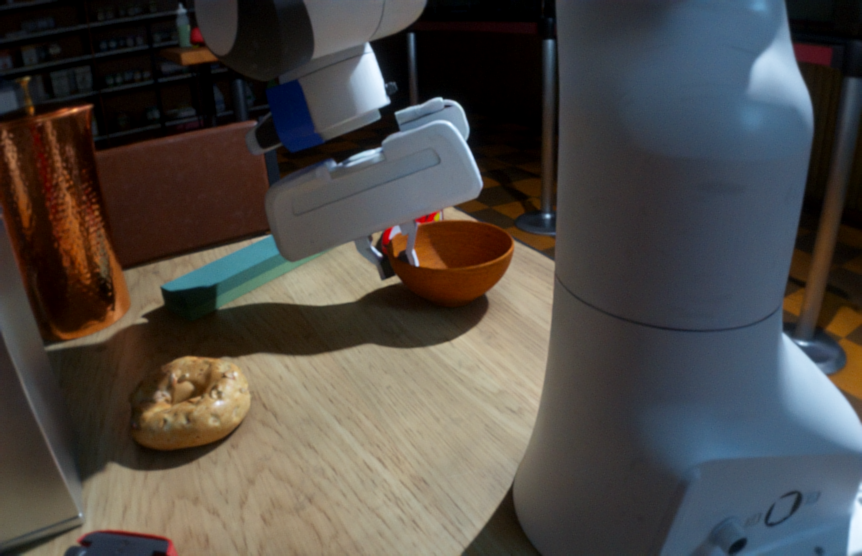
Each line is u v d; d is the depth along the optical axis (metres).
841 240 2.549
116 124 5.951
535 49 4.715
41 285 0.488
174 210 0.980
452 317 0.527
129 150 0.919
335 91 0.463
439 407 0.412
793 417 0.240
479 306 0.543
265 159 1.056
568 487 0.273
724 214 0.195
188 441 0.364
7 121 0.428
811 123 0.201
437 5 7.375
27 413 0.274
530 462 0.311
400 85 7.528
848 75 1.375
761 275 0.208
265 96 6.705
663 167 0.196
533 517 0.299
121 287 0.554
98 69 5.624
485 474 0.350
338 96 0.465
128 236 0.947
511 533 0.307
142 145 0.930
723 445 0.230
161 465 0.361
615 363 0.236
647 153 0.197
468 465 0.358
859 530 0.267
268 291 0.592
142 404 0.382
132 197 0.937
